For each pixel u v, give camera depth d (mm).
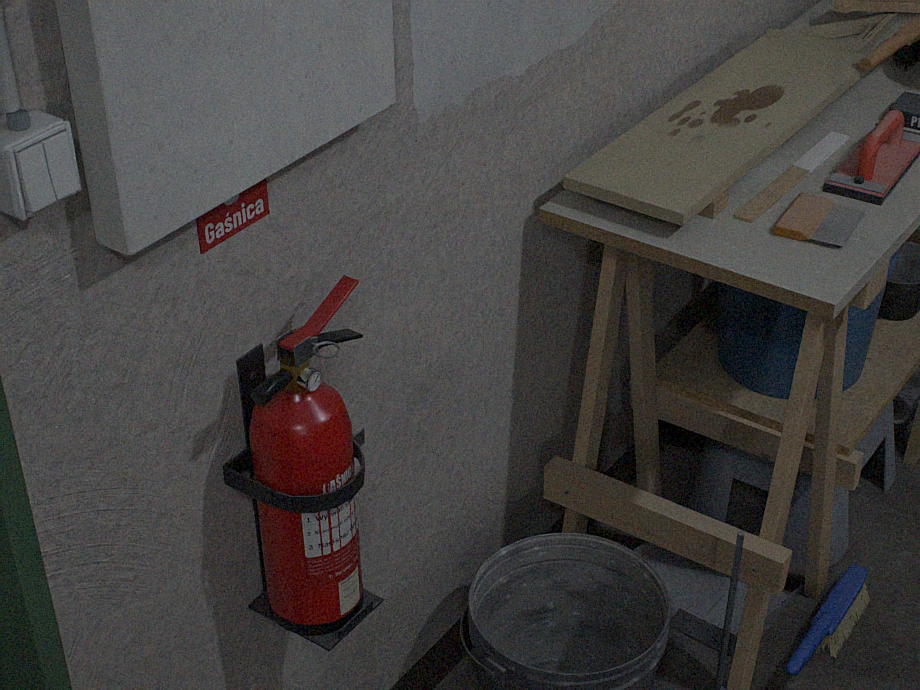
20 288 1283
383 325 1783
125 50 1233
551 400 2238
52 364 1345
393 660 2086
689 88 2168
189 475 1564
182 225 1362
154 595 1582
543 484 2312
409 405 1895
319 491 1572
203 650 1691
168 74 1284
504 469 2181
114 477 1466
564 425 2306
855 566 2347
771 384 2272
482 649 1988
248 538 1693
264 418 1546
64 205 1294
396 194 1715
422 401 1919
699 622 2279
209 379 1540
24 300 1292
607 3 1978
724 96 2144
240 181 1409
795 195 1982
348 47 1479
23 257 1275
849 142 2110
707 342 2414
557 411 2268
